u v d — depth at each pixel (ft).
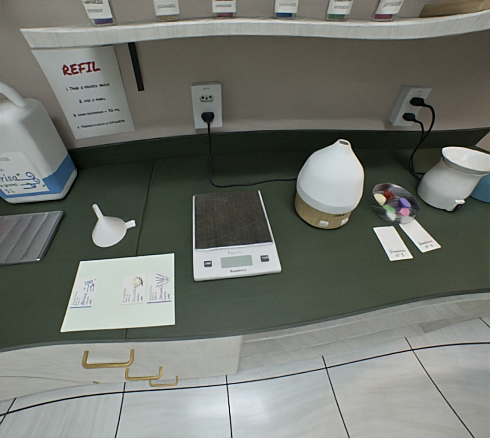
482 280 1.319
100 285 1.337
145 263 1.459
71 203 1.863
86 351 1.487
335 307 1.241
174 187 1.985
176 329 1.173
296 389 3.165
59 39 0.992
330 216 1.527
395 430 2.835
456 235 1.576
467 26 1.153
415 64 1.880
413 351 3.460
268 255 1.435
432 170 1.752
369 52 1.779
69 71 1.634
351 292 1.300
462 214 1.732
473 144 2.534
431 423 2.900
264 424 2.873
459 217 1.708
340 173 1.354
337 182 1.363
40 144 1.567
